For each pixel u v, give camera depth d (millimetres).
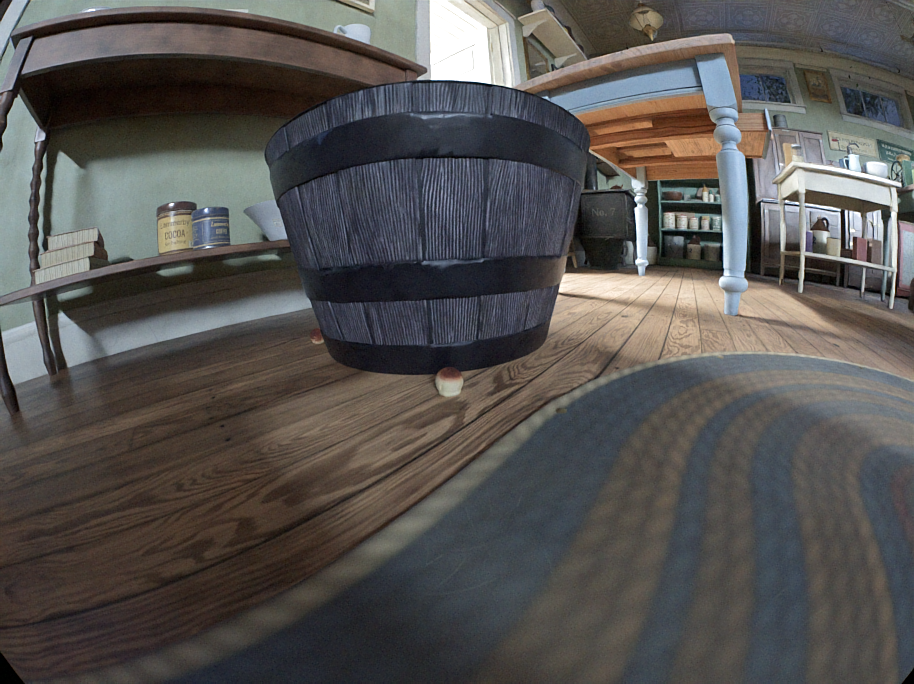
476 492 186
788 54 1464
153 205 570
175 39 279
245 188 790
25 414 156
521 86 885
